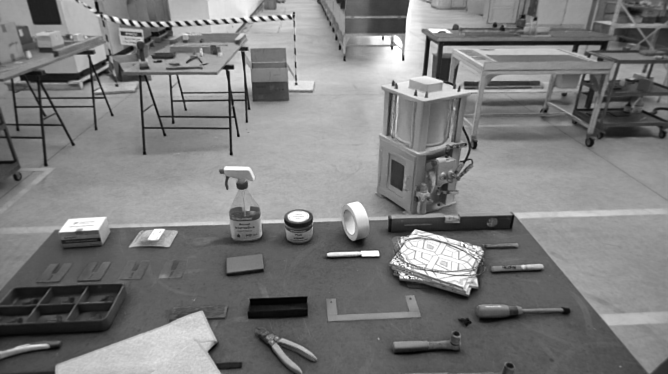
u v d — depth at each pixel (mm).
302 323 1044
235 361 944
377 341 996
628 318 2265
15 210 3186
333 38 10257
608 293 2435
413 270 1166
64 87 6070
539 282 1184
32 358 947
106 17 5711
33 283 1165
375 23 7706
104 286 1115
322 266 1238
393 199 3265
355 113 5258
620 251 2790
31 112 5201
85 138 4466
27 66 3751
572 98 5904
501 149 4286
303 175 3738
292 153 4160
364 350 973
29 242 2830
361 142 4424
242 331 1020
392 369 928
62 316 1053
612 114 4789
